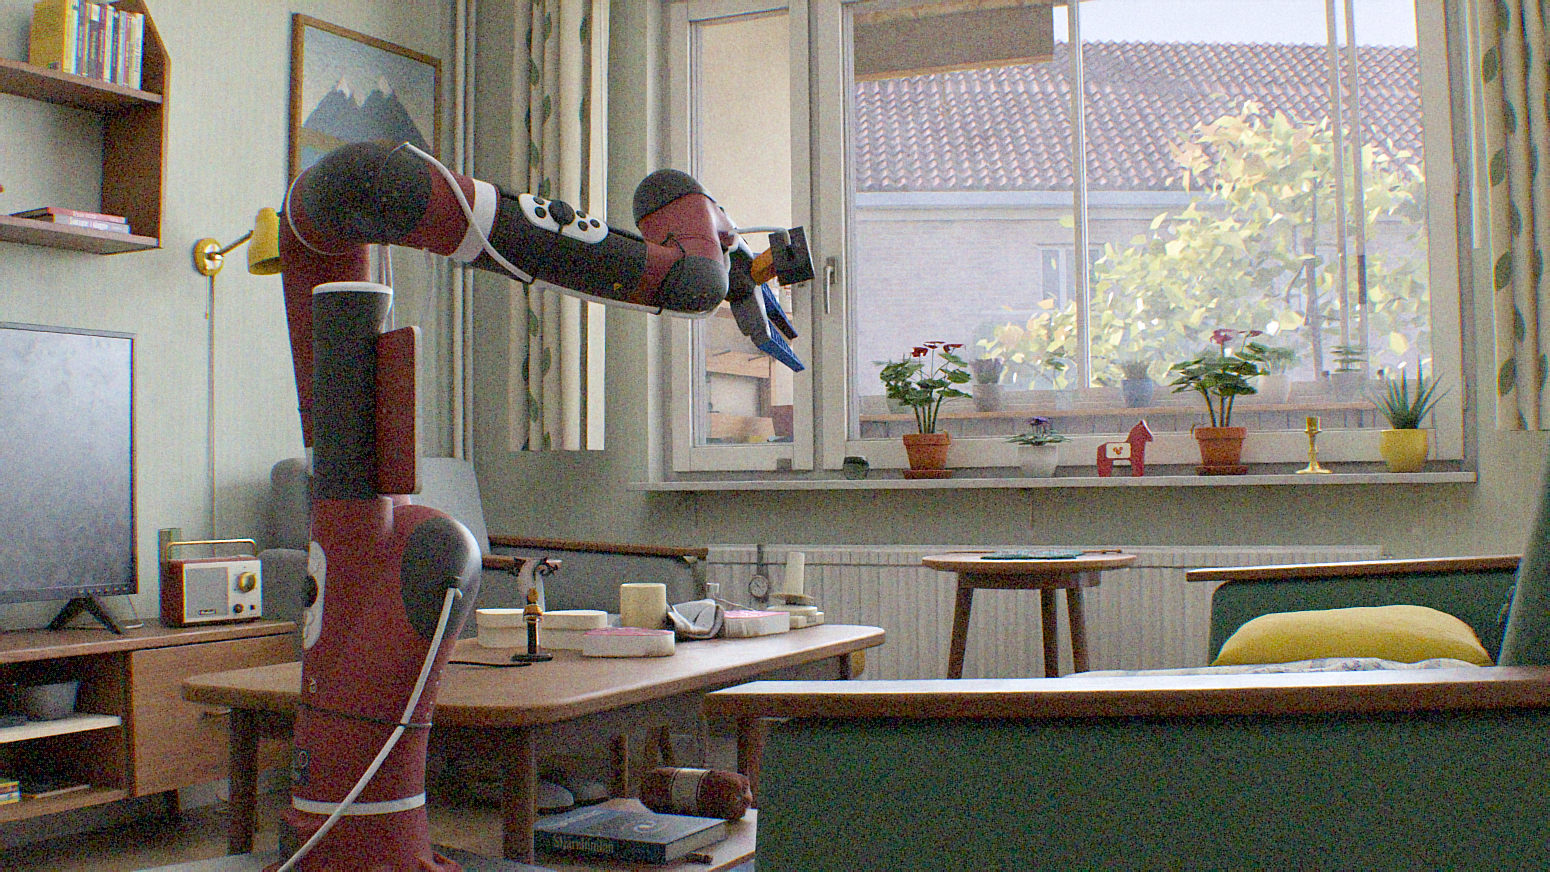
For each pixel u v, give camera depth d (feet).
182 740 10.700
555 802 12.385
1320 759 3.581
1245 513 12.662
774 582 14.028
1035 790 3.857
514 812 6.134
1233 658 7.761
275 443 13.382
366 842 5.358
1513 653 3.721
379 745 5.378
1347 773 3.555
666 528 14.784
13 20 10.922
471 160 15.474
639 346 14.924
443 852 6.025
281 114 13.460
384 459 5.448
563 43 14.307
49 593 10.422
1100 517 13.147
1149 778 3.743
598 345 14.474
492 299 15.603
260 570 11.718
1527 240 11.028
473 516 14.027
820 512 14.164
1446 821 3.461
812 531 14.192
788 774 4.124
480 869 5.759
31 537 10.313
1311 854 3.584
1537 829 3.377
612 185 15.069
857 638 8.550
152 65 11.497
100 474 10.865
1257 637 7.822
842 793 4.062
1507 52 11.122
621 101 15.044
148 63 11.515
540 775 12.946
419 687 5.411
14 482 10.197
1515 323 11.171
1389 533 12.195
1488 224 11.903
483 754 6.254
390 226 5.670
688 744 14.642
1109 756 3.784
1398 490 12.172
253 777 6.754
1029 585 11.204
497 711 5.938
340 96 14.050
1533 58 10.978
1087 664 11.220
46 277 11.239
